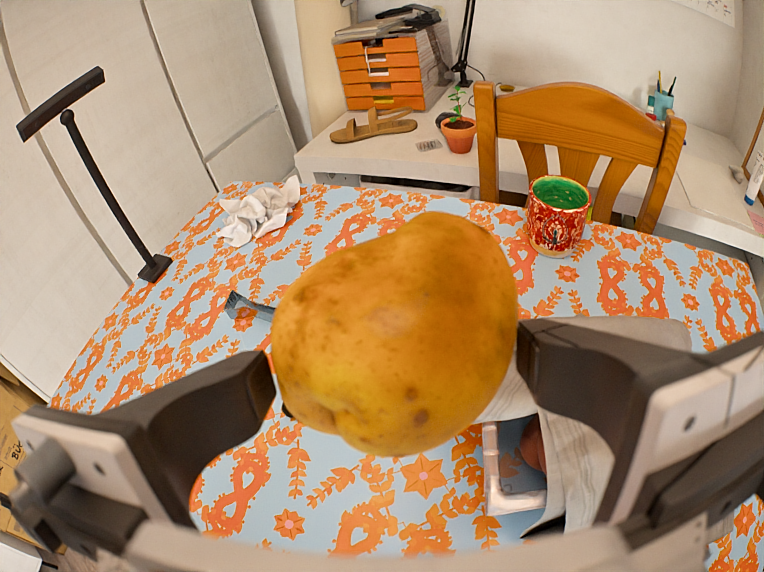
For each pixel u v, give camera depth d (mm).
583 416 84
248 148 1329
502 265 109
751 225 487
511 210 543
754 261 594
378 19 999
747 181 594
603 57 881
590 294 411
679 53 695
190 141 1069
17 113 474
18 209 568
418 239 104
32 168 579
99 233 840
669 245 435
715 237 548
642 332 253
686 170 647
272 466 338
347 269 106
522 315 412
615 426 71
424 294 90
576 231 418
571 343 85
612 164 521
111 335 515
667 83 807
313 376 92
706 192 582
